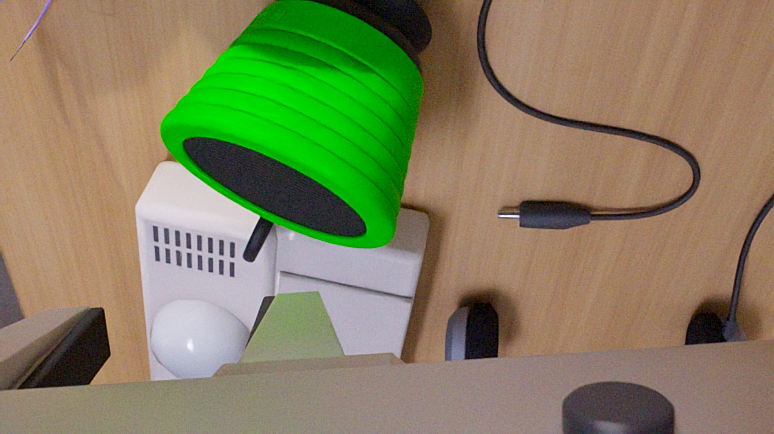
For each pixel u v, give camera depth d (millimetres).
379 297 396
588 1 324
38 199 445
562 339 456
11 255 479
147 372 536
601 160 373
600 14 327
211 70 289
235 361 420
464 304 449
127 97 390
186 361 415
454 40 344
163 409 55
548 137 369
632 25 328
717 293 416
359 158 272
